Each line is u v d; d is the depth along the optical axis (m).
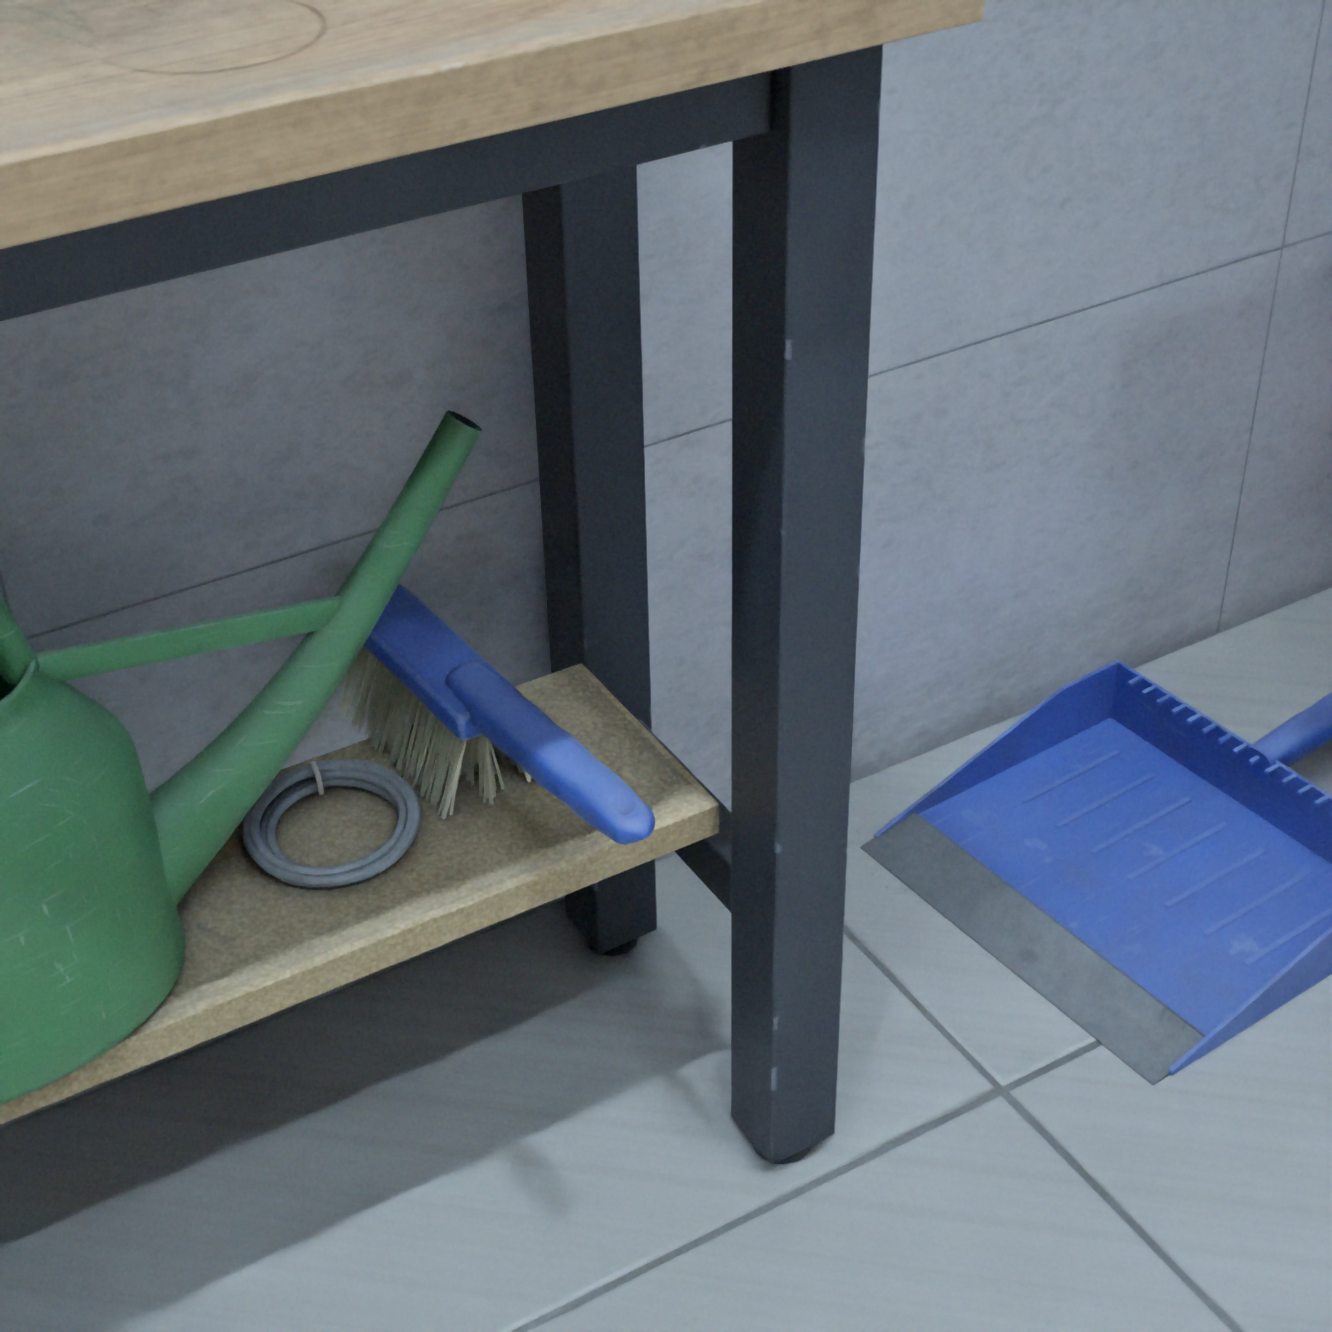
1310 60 1.209
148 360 0.922
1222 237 1.246
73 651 0.798
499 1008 1.166
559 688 1.039
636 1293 1.008
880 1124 1.091
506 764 0.985
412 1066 1.131
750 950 0.991
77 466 0.930
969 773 1.301
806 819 0.931
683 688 1.201
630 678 1.084
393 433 1.008
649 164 1.007
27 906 0.779
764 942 0.974
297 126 0.605
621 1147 1.082
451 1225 1.043
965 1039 1.140
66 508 0.937
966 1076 1.117
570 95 0.647
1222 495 1.372
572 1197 1.056
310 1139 1.090
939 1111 1.098
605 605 1.049
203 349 0.933
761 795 0.927
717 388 1.101
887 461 1.194
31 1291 1.016
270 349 0.951
